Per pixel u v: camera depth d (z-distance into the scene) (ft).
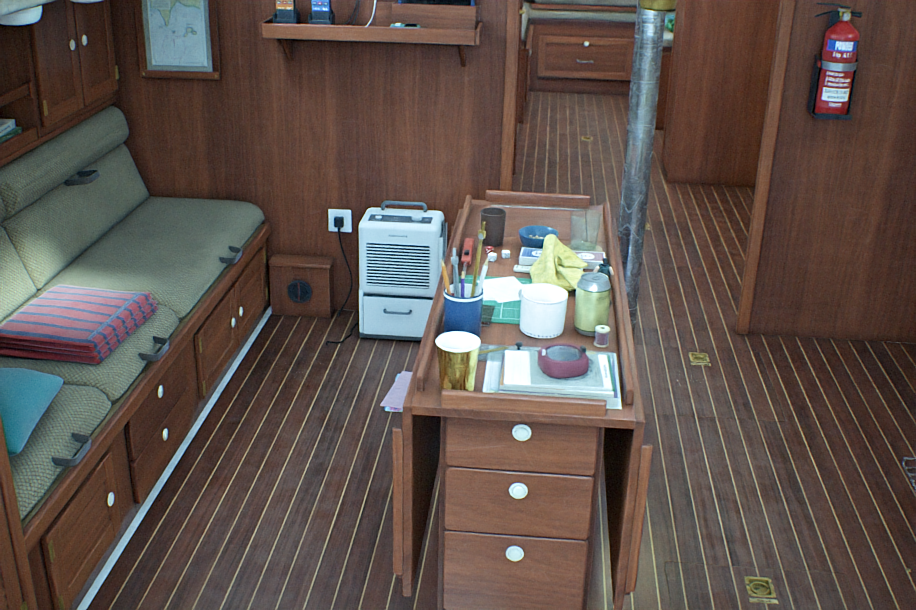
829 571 8.294
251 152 12.156
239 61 11.730
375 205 12.273
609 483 7.241
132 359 8.696
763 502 9.187
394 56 11.538
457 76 11.561
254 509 8.941
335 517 8.862
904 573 8.276
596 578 8.179
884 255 11.903
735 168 17.955
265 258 12.338
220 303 10.735
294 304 12.611
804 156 11.535
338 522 8.797
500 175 11.943
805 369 11.615
